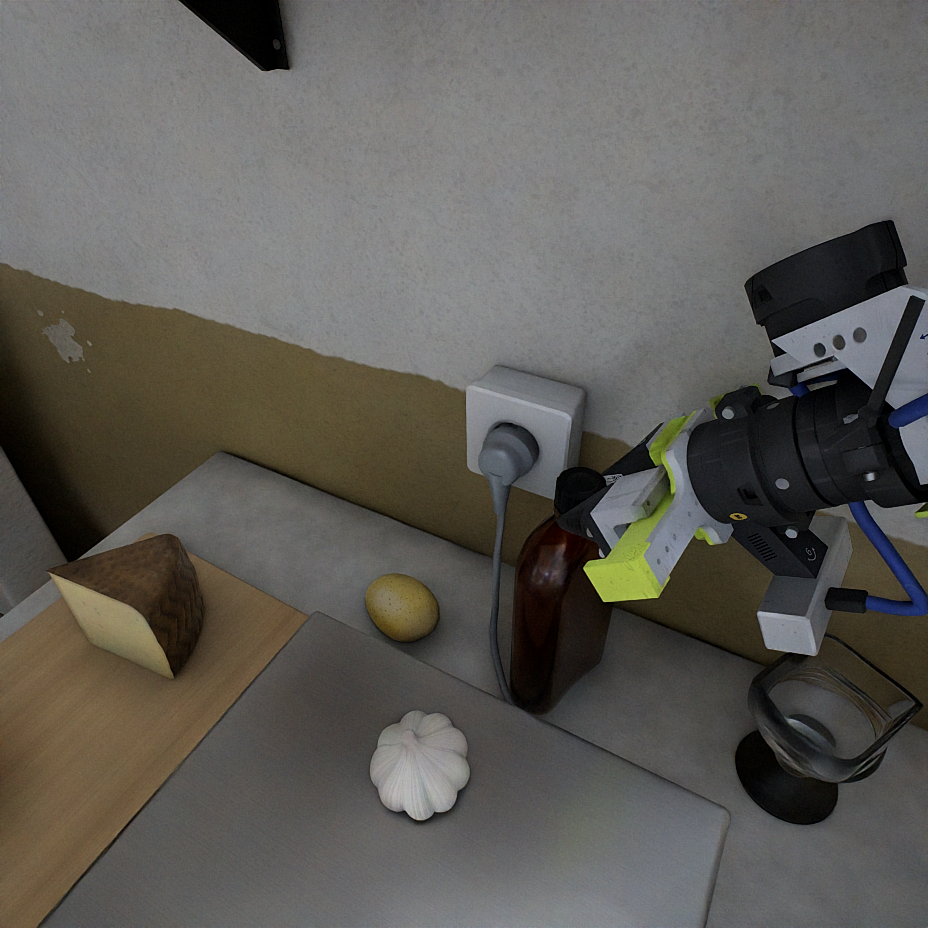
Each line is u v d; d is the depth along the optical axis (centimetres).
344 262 54.5
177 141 55.9
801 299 28.8
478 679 55.3
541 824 37.3
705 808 37.8
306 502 72.1
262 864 35.9
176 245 63.5
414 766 36.0
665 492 34.9
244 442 77.6
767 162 35.9
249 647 55.4
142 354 77.6
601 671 55.7
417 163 46.1
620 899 34.4
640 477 36.2
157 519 70.4
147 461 92.8
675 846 36.3
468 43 39.9
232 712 42.7
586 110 38.8
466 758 40.2
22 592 102.8
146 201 62.1
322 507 71.5
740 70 34.2
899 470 27.7
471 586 62.9
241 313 64.6
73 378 89.5
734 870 44.2
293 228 55.1
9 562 99.5
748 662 56.2
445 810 36.5
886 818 46.5
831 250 28.0
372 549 66.7
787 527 34.3
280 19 44.0
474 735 41.3
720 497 33.7
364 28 42.5
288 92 47.9
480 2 38.3
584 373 49.3
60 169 65.5
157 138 56.8
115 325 76.8
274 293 60.7
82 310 78.5
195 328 69.6
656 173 39.0
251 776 39.6
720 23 33.5
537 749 40.6
